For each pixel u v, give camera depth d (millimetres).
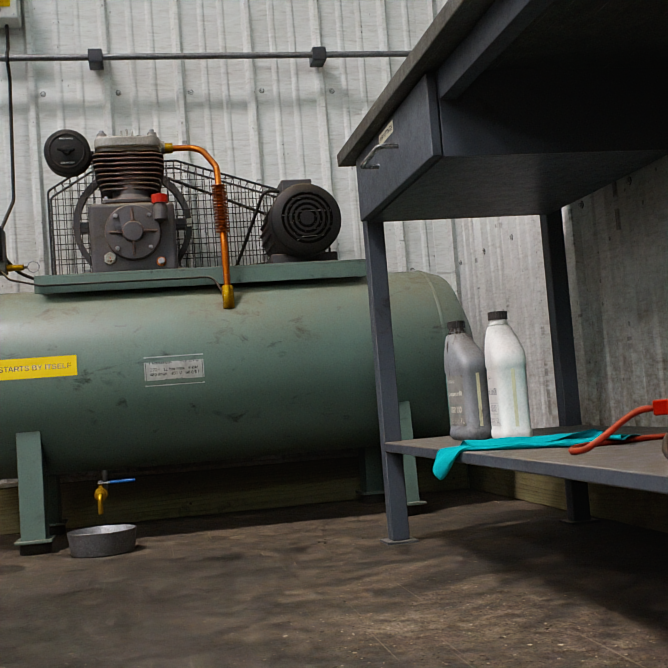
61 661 1315
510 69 1645
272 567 1943
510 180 1839
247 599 1639
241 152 3154
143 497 2992
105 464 2588
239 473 3052
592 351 2291
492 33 1363
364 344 2590
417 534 2240
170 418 2510
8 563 2300
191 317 2548
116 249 2612
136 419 2492
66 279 2545
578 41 1536
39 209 3004
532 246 2602
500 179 1823
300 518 2735
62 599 1776
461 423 1928
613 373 2198
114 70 3097
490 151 1626
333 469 3108
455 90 1573
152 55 3035
